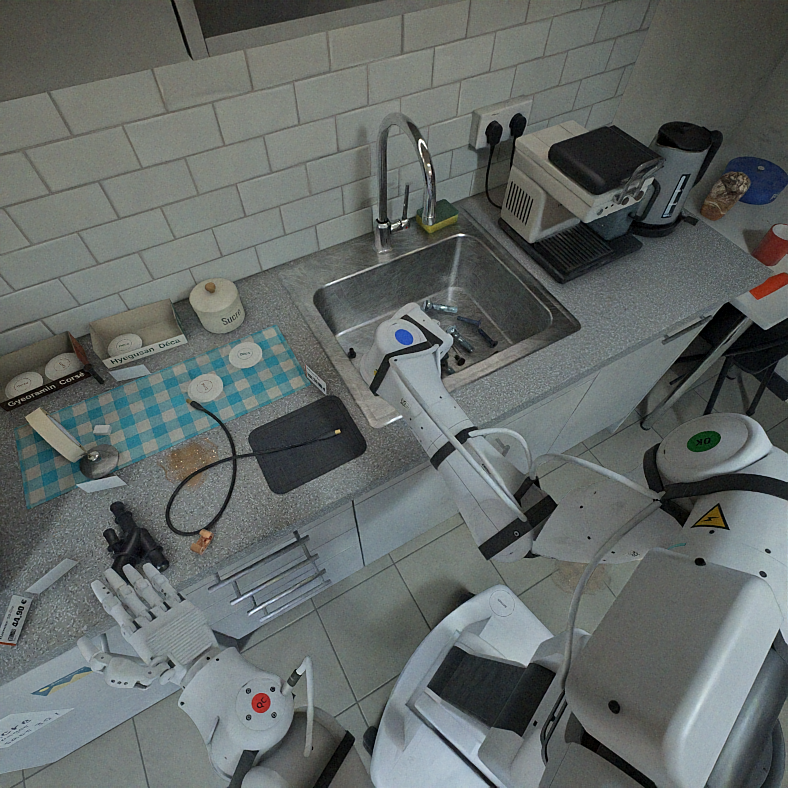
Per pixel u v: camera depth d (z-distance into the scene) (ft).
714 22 4.214
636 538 1.646
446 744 3.607
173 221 3.081
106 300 3.260
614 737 0.851
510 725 2.197
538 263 3.836
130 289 3.294
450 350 4.056
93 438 2.944
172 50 1.599
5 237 2.665
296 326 3.454
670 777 0.771
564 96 3.959
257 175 3.135
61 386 3.130
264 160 3.082
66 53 1.472
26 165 2.466
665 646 0.879
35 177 2.525
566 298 3.631
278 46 2.637
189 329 3.429
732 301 4.421
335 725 1.732
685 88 4.693
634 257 3.886
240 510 2.713
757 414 6.544
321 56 2.788
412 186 3.861
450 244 4.044
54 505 2.718
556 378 3.229
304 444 2.914
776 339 4.623
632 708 0.827
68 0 1.389
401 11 1.870
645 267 3.823
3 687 2.547
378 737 3.598
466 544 5.551
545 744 1.375
